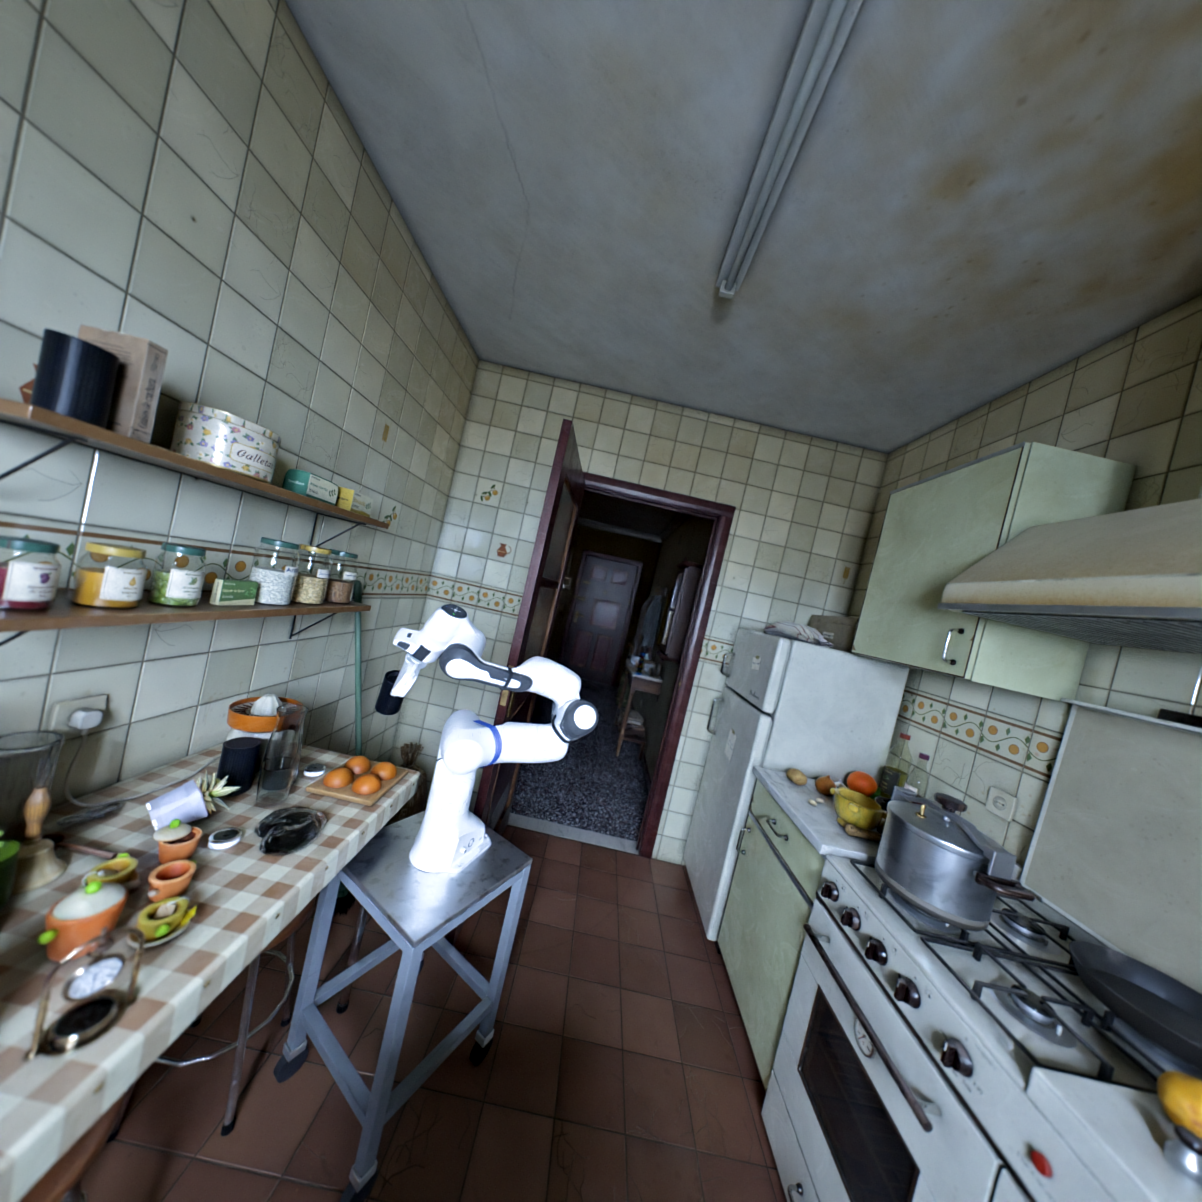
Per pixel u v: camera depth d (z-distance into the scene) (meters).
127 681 0.881
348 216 1.165
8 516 0.656
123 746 0.904
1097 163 0.841
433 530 2.141
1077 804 1.032
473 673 1.051
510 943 1.145
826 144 0.914
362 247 1.241
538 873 1.951
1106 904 0.932
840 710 1.671
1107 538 0.839
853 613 2.186
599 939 1.657
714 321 1.531
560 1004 1.364
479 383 2.213
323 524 1.348
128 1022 0.504
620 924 1.758
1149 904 0.868
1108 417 1.191
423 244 1.482
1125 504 1.097
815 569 2.227
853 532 2.221
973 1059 0.658
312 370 1.165
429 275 1.603
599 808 2.676
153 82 0.706
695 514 2.271
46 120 0.603
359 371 1.349
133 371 0.644
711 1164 1.050
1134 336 1.173
